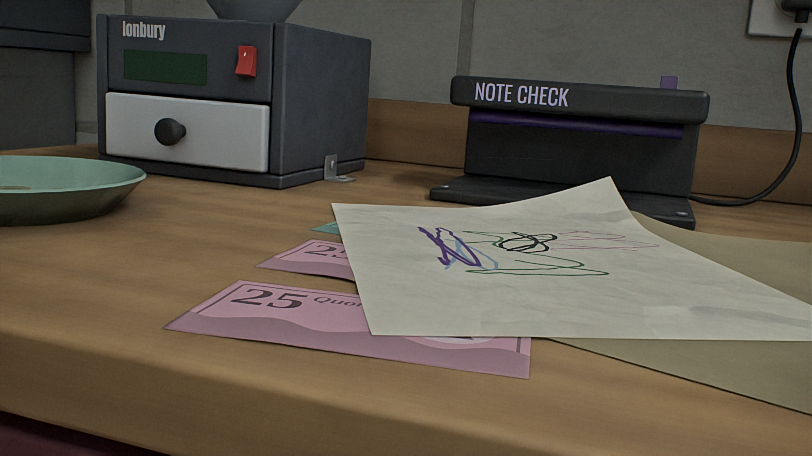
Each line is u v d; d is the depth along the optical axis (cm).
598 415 21.4
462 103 59.5
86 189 40.0
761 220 59.5
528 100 57.6
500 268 37.3
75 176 50.2
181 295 29.9
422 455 20.9
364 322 28.0
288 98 56.8
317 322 27.5
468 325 28.2
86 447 27.4
